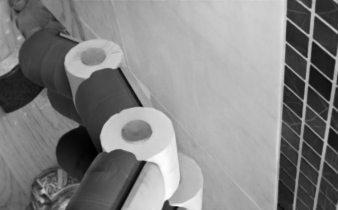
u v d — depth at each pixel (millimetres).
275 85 491
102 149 117
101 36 818
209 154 727
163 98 746
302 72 445
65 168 162
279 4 419
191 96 663
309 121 477
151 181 112
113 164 112
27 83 829
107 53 134
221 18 503
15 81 816
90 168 114
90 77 129
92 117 125
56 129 973
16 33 802
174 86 690
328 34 391
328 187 513
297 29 419
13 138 925
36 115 924
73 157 160
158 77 718
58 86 137
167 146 115
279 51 455
